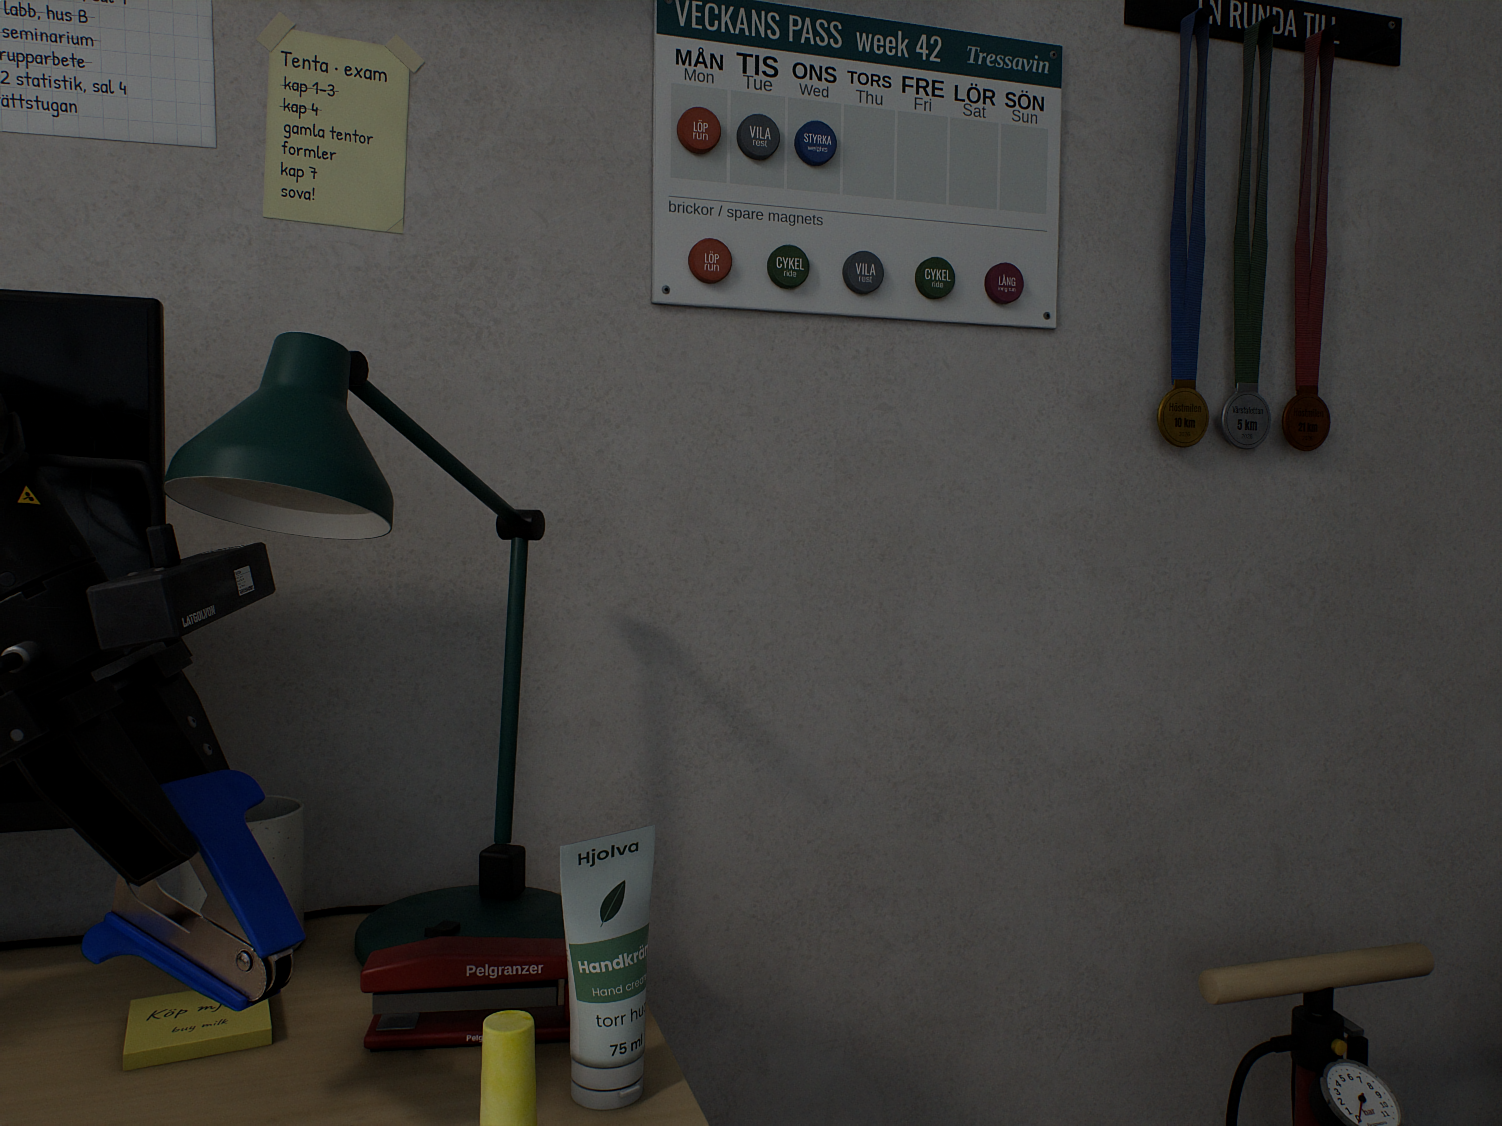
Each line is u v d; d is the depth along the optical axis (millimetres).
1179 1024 1201
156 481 482
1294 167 1198
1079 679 1147
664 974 1031
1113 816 1166
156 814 481
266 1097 614
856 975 1088
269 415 591
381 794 952
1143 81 1140
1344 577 1241
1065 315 1125
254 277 906
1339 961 1078
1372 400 1242
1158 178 1150
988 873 1126
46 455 501
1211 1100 1218
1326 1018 1076
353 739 943
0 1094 615
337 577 934
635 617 1009
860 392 1064
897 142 1055
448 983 667
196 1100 610
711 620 1030
